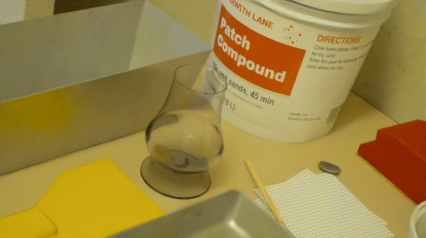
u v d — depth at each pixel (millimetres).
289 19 750
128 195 692
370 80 972
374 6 746
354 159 842
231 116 836
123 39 836
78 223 647
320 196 767
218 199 679
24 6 991
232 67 811
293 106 807
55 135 698
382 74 957
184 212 654
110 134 758
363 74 978
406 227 763
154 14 826
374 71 964
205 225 681
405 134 809
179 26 804
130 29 837
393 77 946
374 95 972
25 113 648
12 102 627
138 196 694
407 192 801
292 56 771
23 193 674
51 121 680
